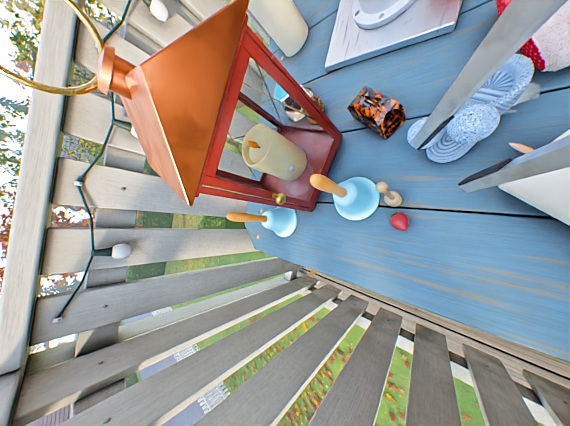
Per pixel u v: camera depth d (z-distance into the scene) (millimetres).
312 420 334
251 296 746
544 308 178
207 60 134
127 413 301
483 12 228
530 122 195
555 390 501
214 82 143
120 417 294
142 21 401
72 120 343
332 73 365
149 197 452
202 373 389
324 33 388
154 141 169
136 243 444
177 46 120
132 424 288
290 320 626
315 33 405
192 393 347
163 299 507
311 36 411
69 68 332
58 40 308
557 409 441
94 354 393
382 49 295
